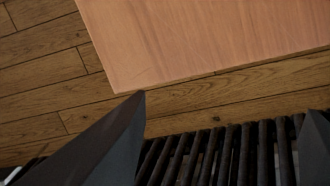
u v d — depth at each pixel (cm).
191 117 121.8
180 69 35.8
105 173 5.9
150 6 33.8
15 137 148.8
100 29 36.3
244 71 109.7
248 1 31.2
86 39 119.8
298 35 31.3
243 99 113.8
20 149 151.1
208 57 34.5
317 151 6.6
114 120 6.7
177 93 119.3
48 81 131.6
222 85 113.7
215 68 34.8
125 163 6.8
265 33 32.0
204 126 122.0
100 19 35.8
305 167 7.2
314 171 6.6
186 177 81.3
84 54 122.5
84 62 123.9
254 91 111.6
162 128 127.0
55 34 122.2
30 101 138.1
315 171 6.6
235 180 86.1
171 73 36.3
